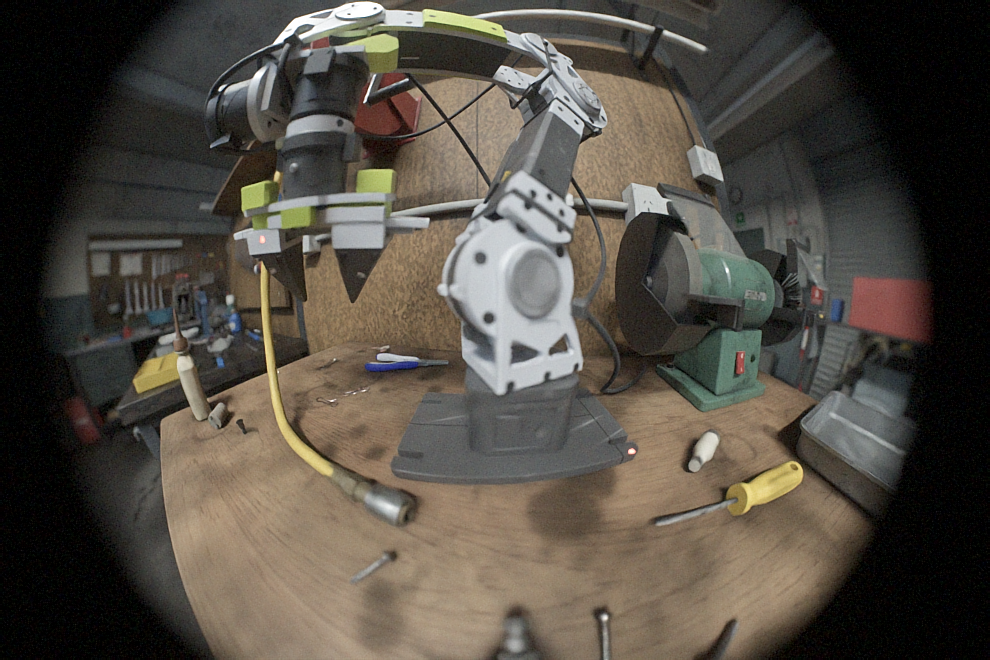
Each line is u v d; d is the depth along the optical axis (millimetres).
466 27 65
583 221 351
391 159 399
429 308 442
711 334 175
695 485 73
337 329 514
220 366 243
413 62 99
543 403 137
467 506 106
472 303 118
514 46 89
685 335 145
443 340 449
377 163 408
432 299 437
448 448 155
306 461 104
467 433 176
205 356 268
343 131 91
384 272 451
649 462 117
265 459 94
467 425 187
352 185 431
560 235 127
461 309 137
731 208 1467
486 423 140
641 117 259
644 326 202
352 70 60
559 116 121
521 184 110
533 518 94
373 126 258
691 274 133
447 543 76
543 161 116
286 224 99
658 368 271
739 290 128
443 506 105
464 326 154
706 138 213
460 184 383
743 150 766
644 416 181
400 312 459
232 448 81
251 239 98
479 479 125
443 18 54
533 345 131
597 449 140
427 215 408
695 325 135
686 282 139
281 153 80
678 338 150
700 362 193
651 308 187
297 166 82
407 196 409
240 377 309
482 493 118
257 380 220
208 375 200
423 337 457
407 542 72
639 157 291
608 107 275
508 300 118
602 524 77
